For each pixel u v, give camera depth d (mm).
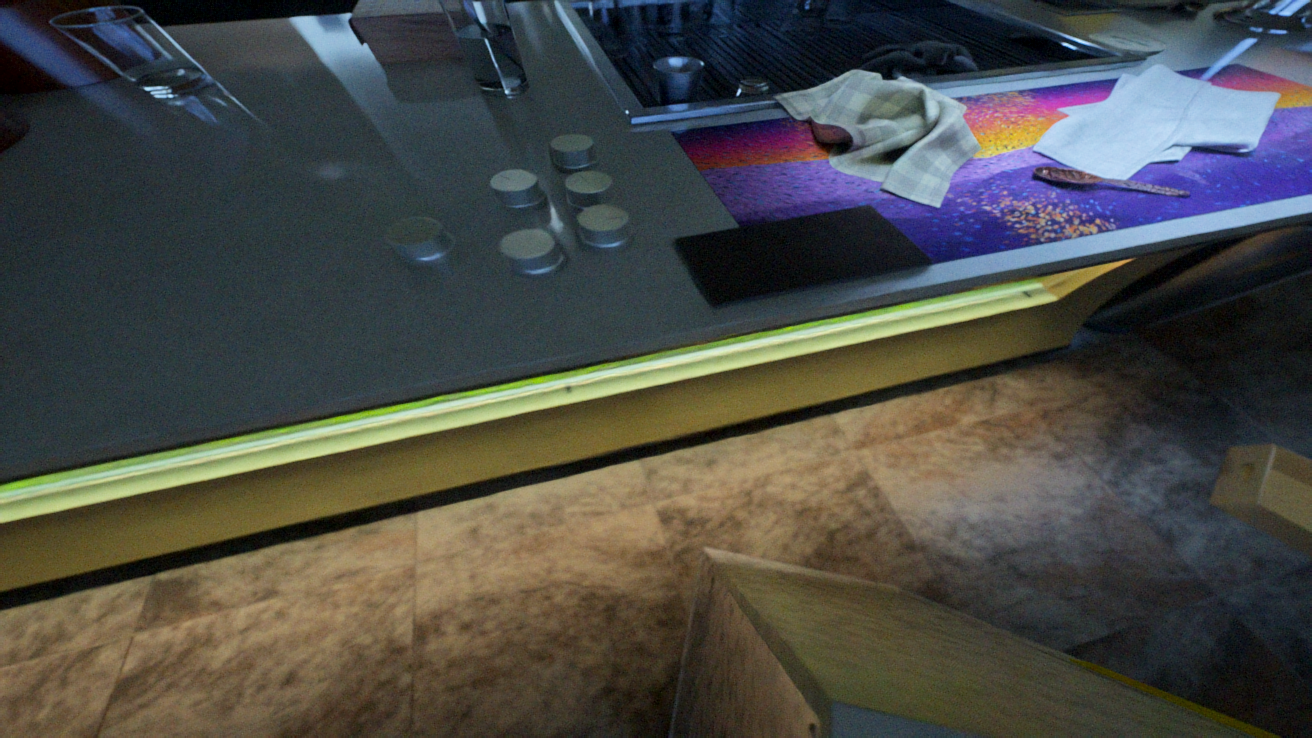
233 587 942
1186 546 993
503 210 354
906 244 308
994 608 916
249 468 775
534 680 841
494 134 436
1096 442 1155
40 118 459
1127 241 328
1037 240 326
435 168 395
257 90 504
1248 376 1289
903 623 533
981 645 491
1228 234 359
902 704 269
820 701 268
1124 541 1000
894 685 301
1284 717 806
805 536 1007
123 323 277
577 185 332
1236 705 817
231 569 964
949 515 1037
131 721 804
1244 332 1396
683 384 923
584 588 940
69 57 491
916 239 326
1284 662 859
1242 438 1162
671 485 1083
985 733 250
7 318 279
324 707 816
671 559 979
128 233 335
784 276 287
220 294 293
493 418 839
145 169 394
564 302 288
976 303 1033
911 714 256
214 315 281
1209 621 901
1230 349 1353
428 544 997
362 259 316
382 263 313
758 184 374
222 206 358
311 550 989
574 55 574
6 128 421
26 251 322
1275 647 873
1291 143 419
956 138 368
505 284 299
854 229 319
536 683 838
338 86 511
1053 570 962
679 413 1024
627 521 1028
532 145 422
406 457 885
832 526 1021
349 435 816
